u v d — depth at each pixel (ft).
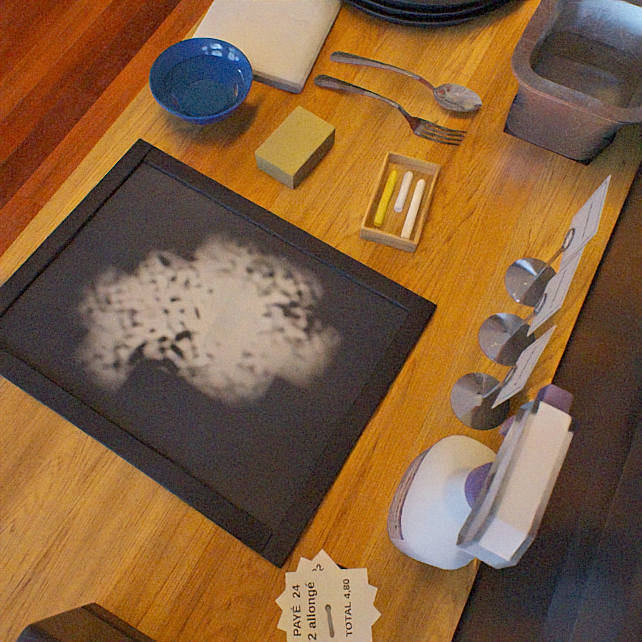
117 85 6.016
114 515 1.681
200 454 1.719
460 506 1.148
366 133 2.201
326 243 1.972
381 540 1.663
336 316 1.888
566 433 0.943
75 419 1.738
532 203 2.092
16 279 1.907
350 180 2.121
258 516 1.656
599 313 1.745
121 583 1.616
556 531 1.270
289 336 1.861
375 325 1.878
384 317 1.889
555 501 1.357
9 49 6.166
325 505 1.697
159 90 2.107
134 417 1.758
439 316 1.924
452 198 2.097
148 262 1.954
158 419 1.756
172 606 1.596
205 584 1.617
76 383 1.795
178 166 2.080
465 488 1.091
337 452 1.709
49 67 6.088
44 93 5.961
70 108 5.897
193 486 1.669
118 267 1.946
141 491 1.707
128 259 1.957
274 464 1.710
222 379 1.802
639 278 1.557
